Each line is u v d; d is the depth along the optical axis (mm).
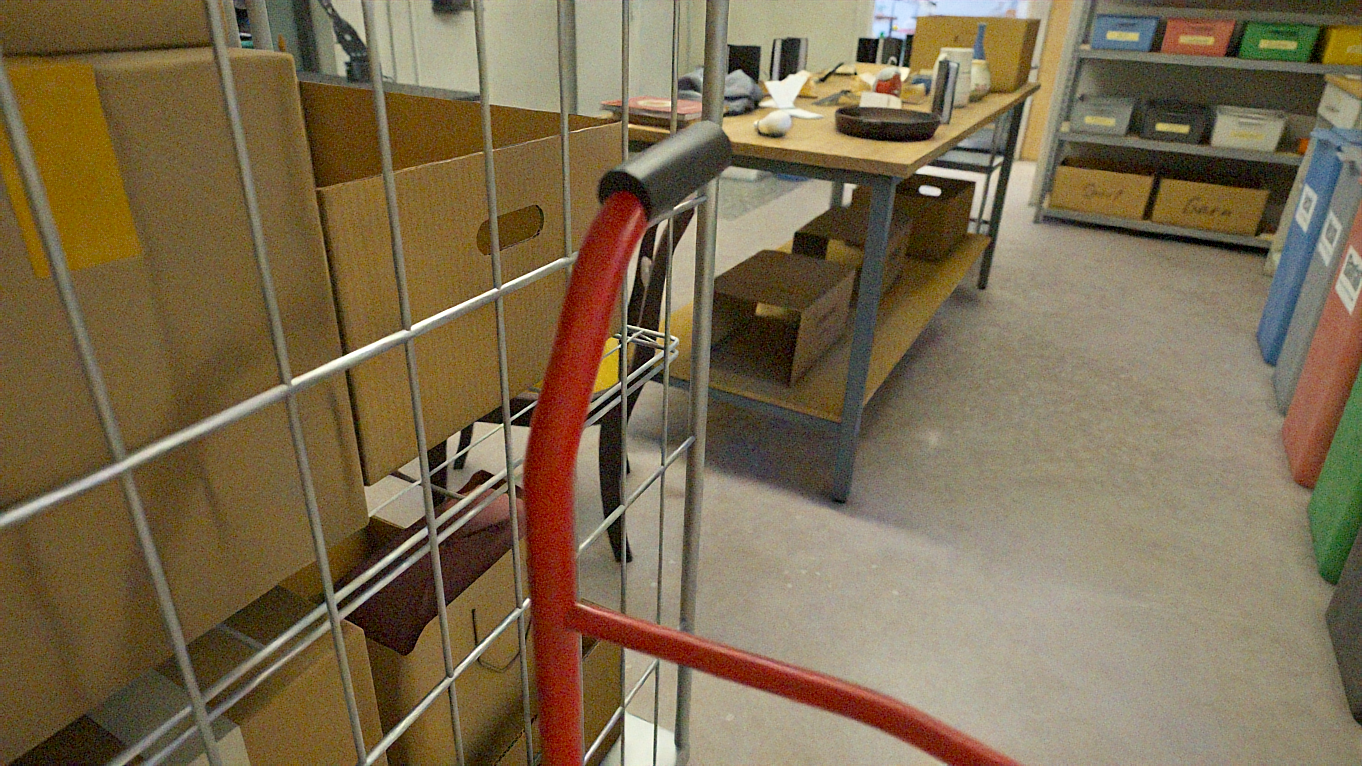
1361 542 1686
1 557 388
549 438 380
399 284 499
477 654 668
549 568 404
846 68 3380
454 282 677
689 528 1059
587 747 1149
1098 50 4347
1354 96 3125
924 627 1727
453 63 5000
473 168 666
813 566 1895
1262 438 2532
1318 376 2292
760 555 1925
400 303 505
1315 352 2377
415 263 634
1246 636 1738
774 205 4980
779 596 1798
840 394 2154
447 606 864
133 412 428
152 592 462
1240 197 4306
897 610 1771
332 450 555
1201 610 1807
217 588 499
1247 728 1517
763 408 2139
